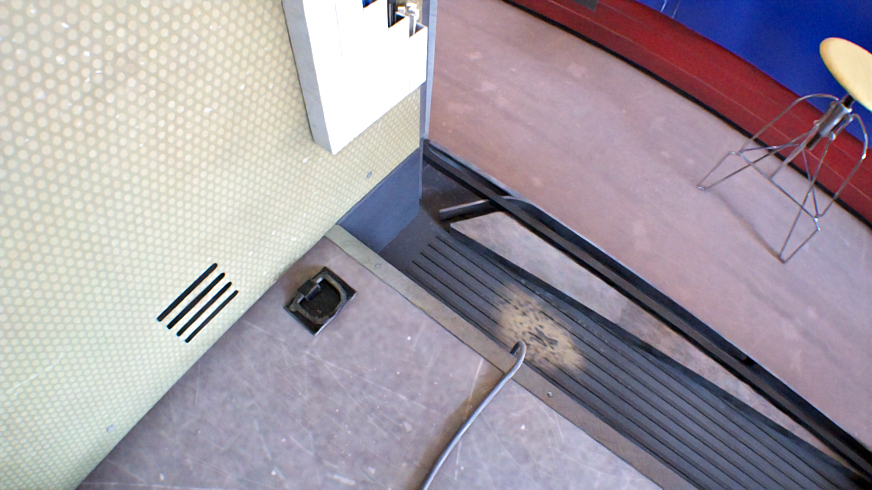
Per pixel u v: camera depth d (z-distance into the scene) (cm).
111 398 44.8
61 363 36.0
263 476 49.4
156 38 27.8
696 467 66.0
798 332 129.9
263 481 49.1
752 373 69.8
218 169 40.8
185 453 50.0
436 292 80.4
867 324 131.0
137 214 35.5
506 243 82.2
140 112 30.3
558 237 81.9
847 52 97.6
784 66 137.8
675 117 174.1
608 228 147.1
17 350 30.9
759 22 134.3
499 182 91.4
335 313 58.3
